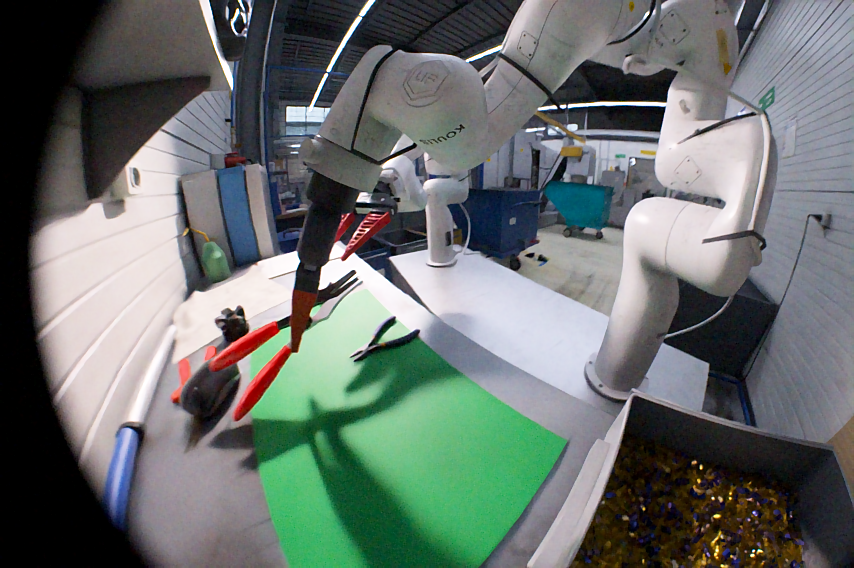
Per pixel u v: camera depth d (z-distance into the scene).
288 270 0.480
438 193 0.701
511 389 0.242
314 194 0.156
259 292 0.359
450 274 0.730
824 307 0.419
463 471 0.143
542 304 0.578
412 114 0.127
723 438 0.108
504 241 2.361
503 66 0.204
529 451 0.165
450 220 0.772
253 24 0.643
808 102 0.479
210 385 0.112
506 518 0.106
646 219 0.240
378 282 0.480
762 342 0.779
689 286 1.159
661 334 0.256
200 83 0.120
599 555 0.068
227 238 0.437
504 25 3.904
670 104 0.212
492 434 0.182
